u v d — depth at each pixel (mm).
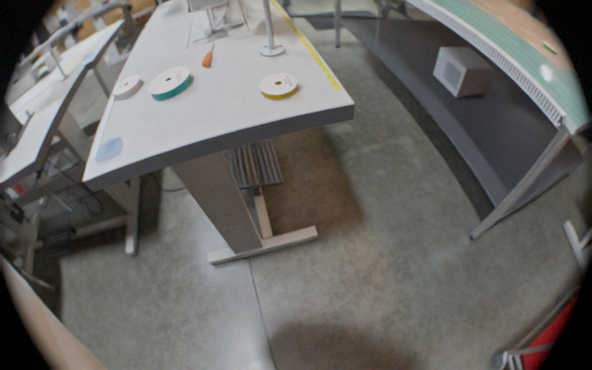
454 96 1256
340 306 960
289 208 1213
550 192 1119
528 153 1014
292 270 1056
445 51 1184
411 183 1239
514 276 909
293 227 1161
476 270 964
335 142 1408
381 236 1106
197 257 1107
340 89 472
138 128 463
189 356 864
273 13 726
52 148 1136
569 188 1111
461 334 823
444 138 1387
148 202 1282
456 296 918
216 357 866
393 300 951
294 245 1115
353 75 1746
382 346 853
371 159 1332
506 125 1127
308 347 880
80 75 728
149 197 1299
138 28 2879
